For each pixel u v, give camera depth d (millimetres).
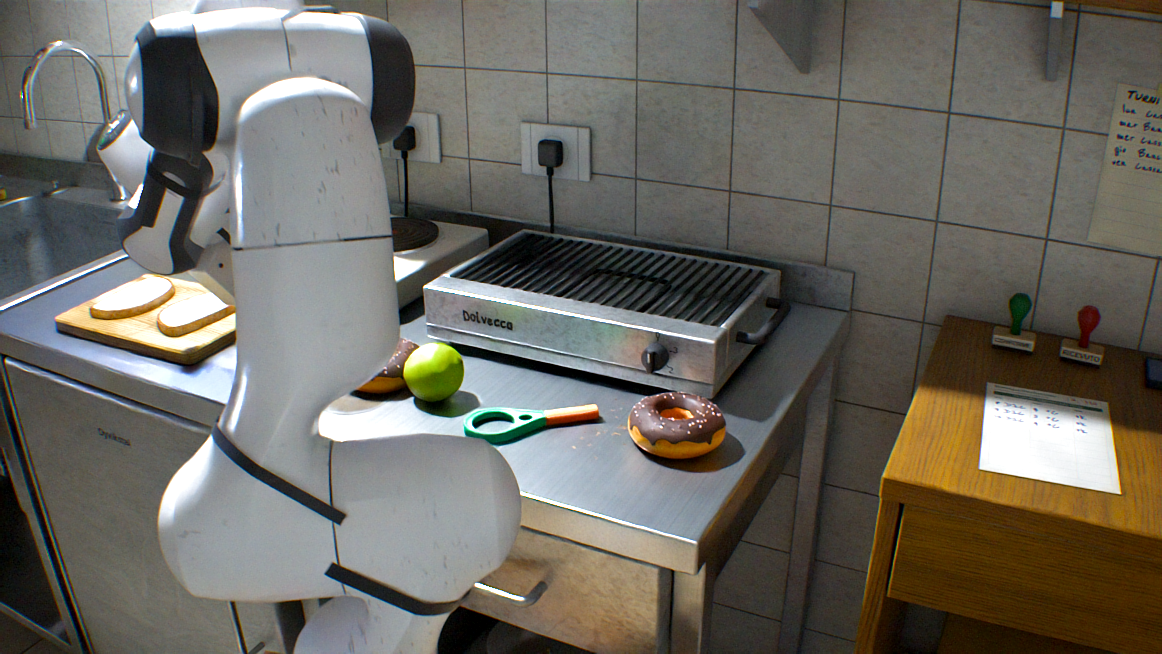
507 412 1107
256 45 652
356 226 617
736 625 1725
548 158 1492
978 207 1258
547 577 1016
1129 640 917
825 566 1590
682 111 1399
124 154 1022
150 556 1399
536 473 1011
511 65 1495
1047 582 937
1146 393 1111
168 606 1434
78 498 1442
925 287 1335
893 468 974
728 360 1156
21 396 1410
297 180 598
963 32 1180
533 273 1302
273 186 598
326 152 605
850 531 1542
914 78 1232
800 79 1303
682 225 1471
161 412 1244
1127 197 1160
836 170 1330
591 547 973
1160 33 1067
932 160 1263
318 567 630
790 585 1563
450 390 1131
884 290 1365
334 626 707
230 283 1192
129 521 1388
